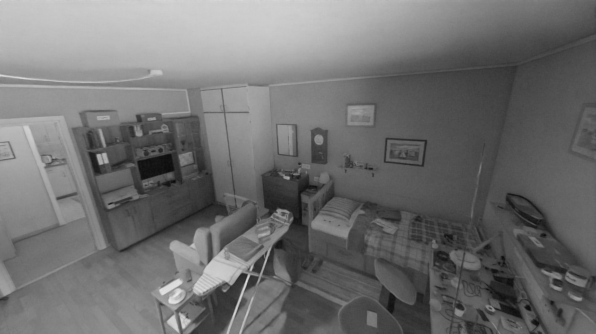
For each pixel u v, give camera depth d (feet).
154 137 12.486
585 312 3.445
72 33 2.876
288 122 12.688
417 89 8.924
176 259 8.118
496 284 5.081
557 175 4.530
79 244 11.429
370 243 8.297
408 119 9.372
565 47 4.686
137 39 3.238
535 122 5.663
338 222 9.593
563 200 4.259
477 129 8.233
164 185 12.794
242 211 7.643
